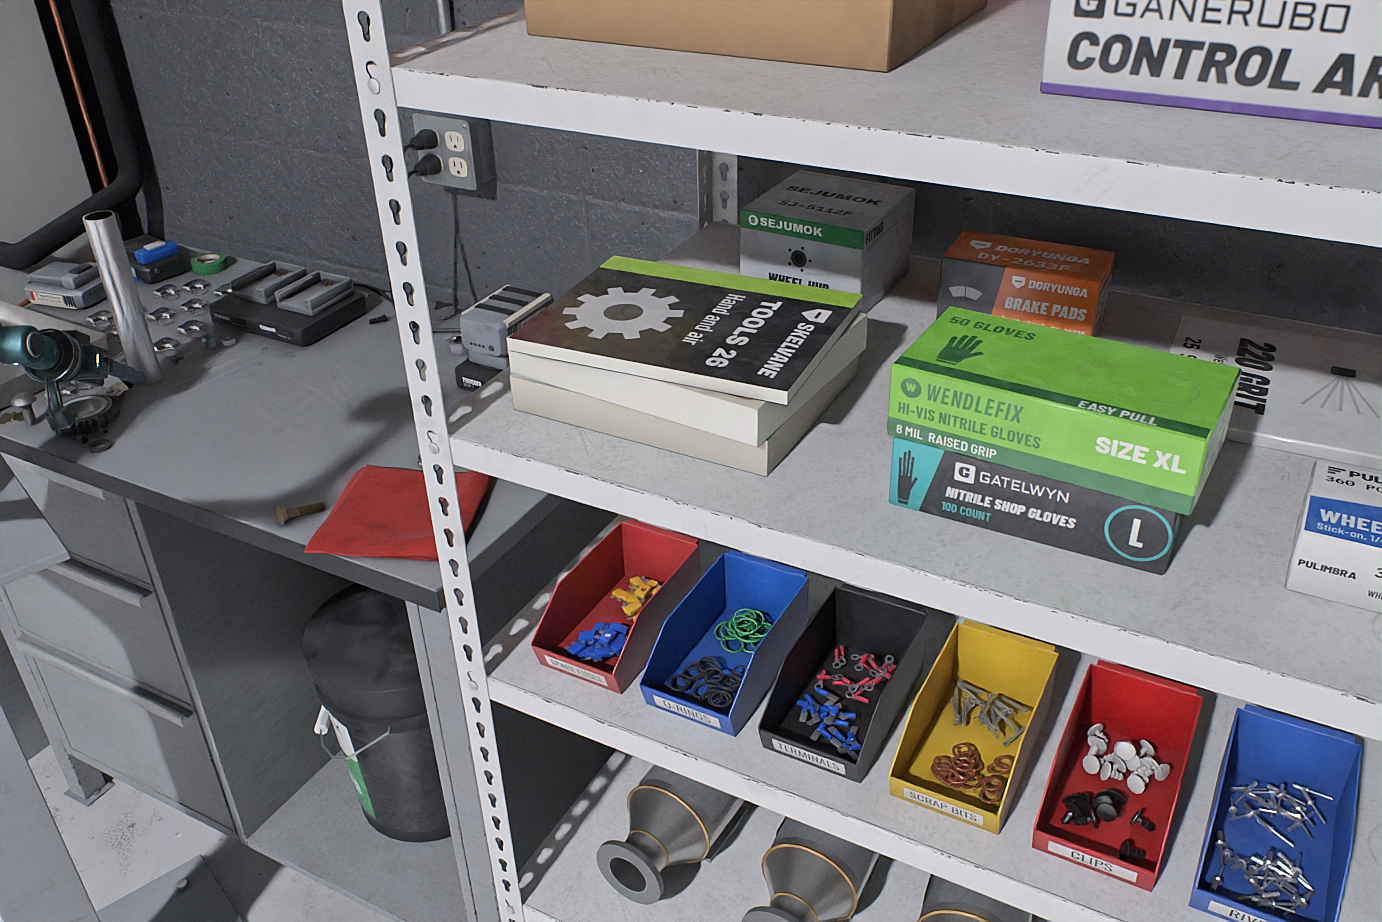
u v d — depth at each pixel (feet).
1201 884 3.412
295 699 6.549
